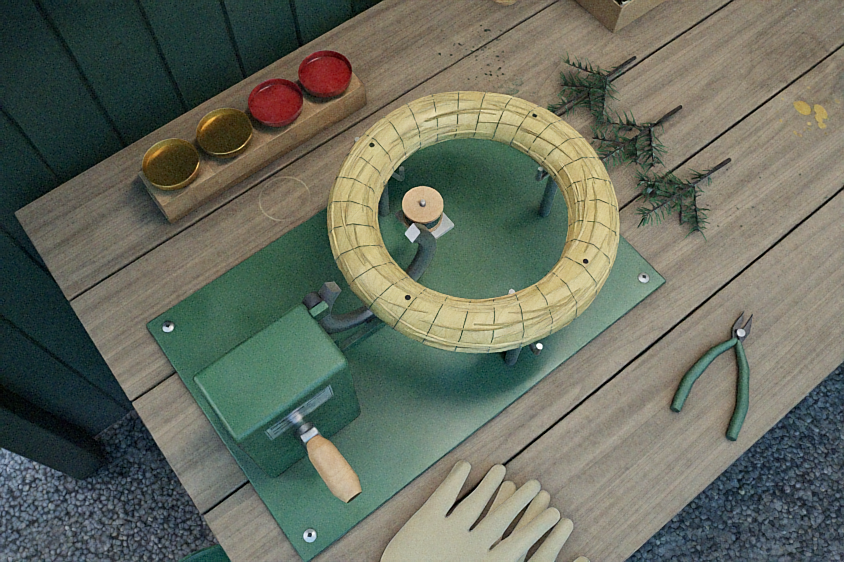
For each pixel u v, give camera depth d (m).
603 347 0.863
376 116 0.992
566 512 0.787
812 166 0.968
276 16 1.035
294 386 0.645
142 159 0.962
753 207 0.941
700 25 1.064
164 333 0.856
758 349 0.864
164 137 0.976
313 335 0.664
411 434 0.812
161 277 0.894
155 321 0.862
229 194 0.941
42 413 1.407
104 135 0.997
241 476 0.799
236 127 0.912
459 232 0.913
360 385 0.833
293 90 0.936
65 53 0.863
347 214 0.745
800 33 1.060
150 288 0.888
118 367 0.847
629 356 0.859
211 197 0.933
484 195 0.935
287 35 1.078
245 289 0.880
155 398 0.833
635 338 0.868
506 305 0.708
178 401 0.832
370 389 0.832
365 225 0.743
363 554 0.768
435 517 0.764
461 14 1.067
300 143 0.968
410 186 0.939
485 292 0.881
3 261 1.053
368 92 1.008
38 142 0.933
